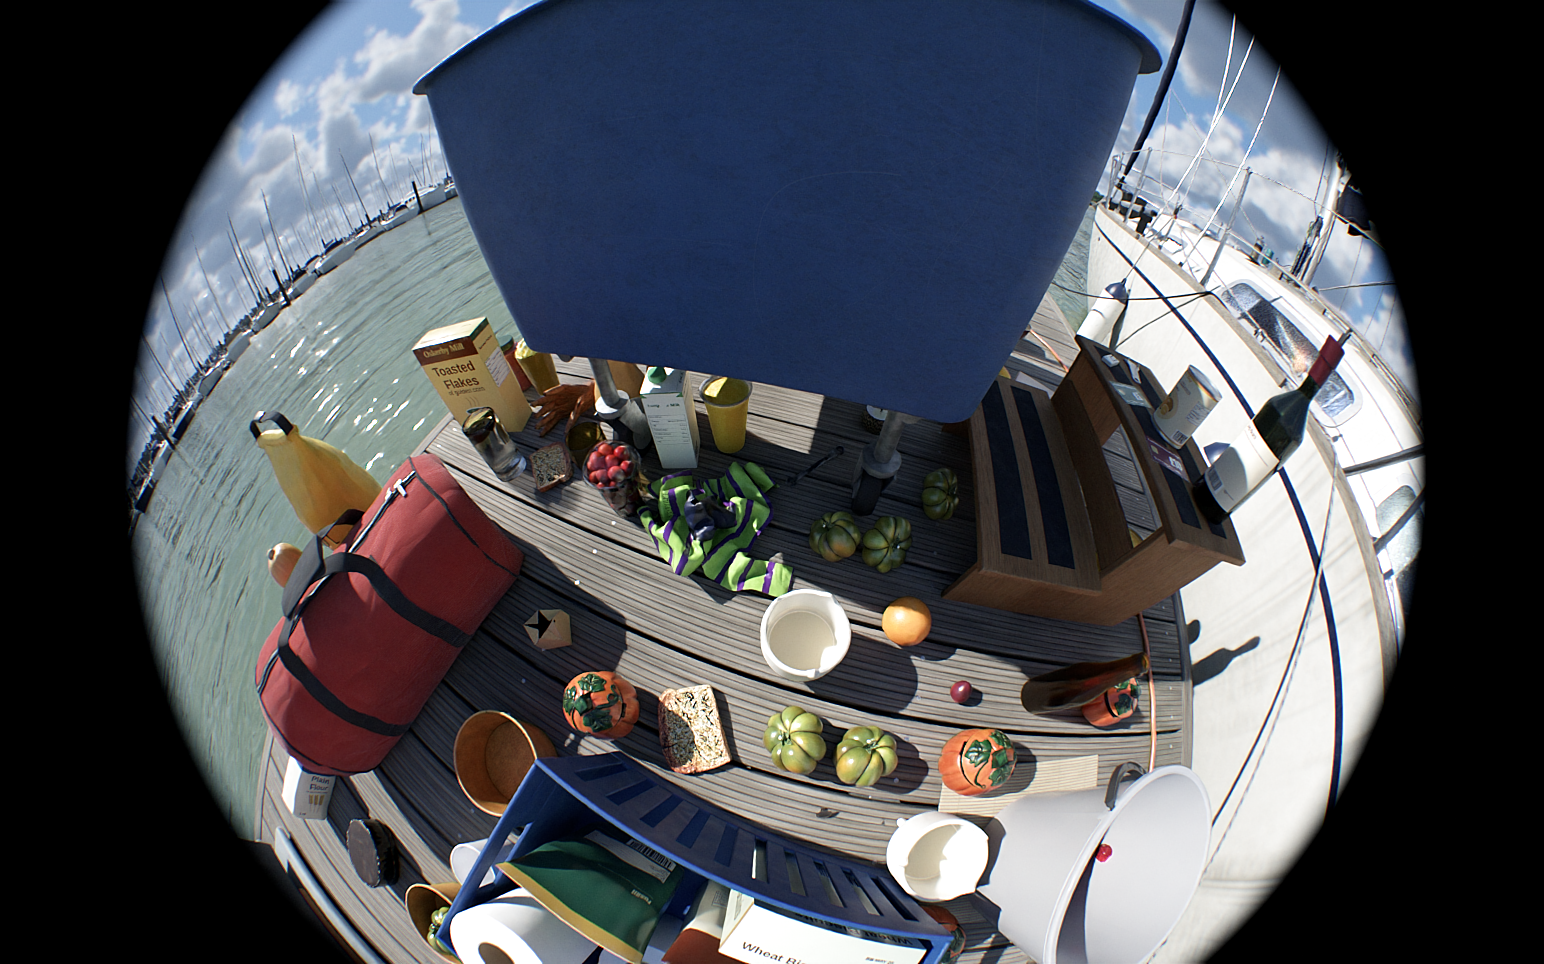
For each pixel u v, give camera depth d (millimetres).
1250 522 446
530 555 563
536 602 513
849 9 96
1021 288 212
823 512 646
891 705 446
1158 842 136
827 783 380
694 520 548
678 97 159
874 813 350
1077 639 486
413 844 200
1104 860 190
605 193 226
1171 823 137
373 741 243
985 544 426
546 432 734
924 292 242
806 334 303
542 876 158
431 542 355
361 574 284
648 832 203
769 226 232
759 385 856
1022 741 393
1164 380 922
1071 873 127
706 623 517
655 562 574
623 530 607
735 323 312
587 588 537
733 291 285
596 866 205
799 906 160
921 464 722
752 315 301
